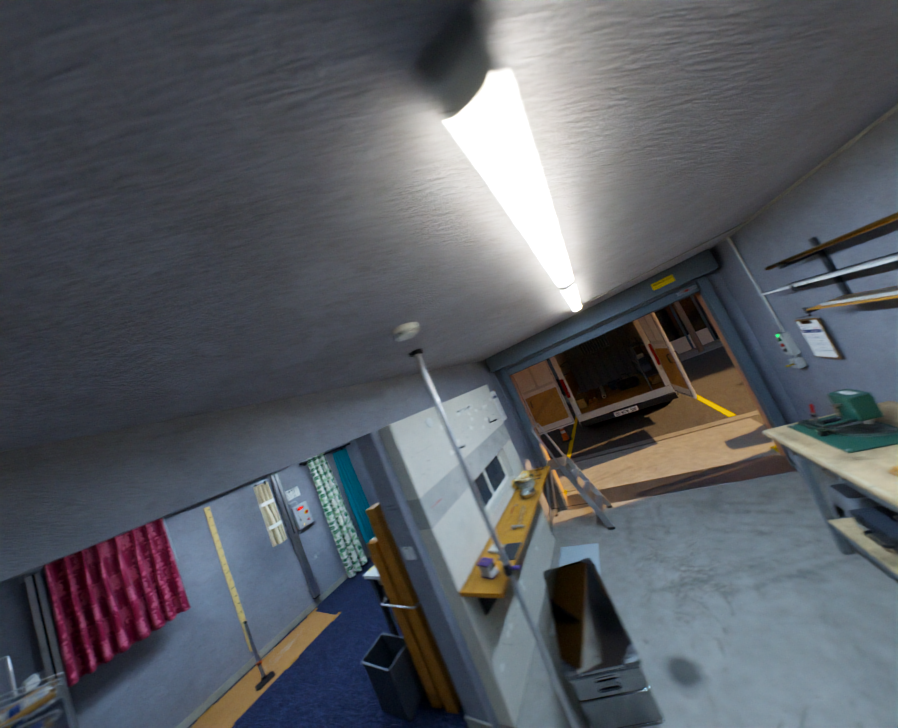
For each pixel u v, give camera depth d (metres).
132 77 0.193
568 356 8.055
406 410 2.013
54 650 1.922
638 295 2.671
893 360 1.315
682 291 2.616
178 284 0.400
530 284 1.198
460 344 1.889
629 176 0.643
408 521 1.598
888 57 0.572
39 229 0.256
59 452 0.701
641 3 0.285
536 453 3.563
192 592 2.697
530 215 0.559
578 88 0.361
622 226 0.958
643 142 0.534
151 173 0.256
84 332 0.403
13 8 0.147
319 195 0.365
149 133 0.228
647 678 1.391
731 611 1.515
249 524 3.348
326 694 2.114
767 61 0.442
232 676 2.648
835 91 0.626
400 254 0.584
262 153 0.284
